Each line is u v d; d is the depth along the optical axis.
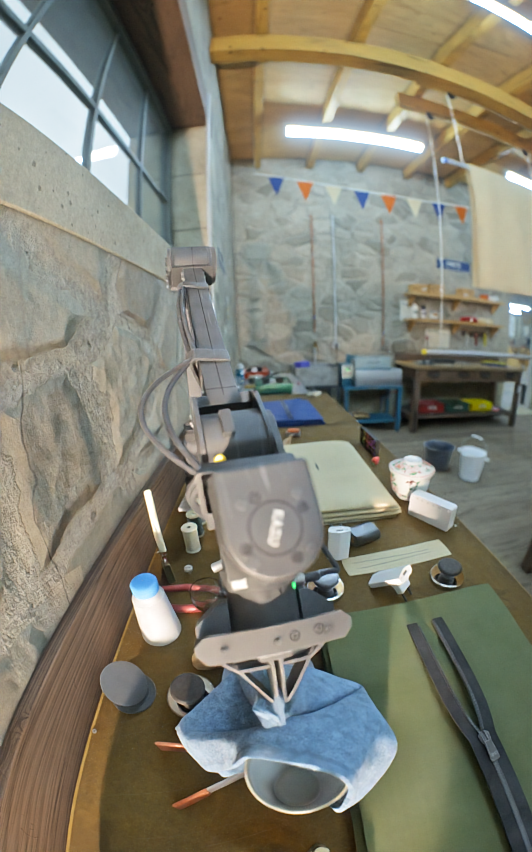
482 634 0.321
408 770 0.179
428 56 1.053
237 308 3.838
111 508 0.462
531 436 3.561
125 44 0.473
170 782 0.193
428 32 0.743
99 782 0.170
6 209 0.196
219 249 2.100
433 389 4.367
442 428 4.034
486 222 1.668
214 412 0.289
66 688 0.228
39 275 0.278
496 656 0.286
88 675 0.275
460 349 4.183
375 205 3.453
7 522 0.231
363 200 2.628
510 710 0.210
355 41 0.994
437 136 2.296
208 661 0.172
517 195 1.578
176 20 0.417
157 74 0.776
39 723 0.165
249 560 0.162
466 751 0.183
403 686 0.275
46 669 0.213
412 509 0.666
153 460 0.686
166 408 0.261
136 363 0.602
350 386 3.801
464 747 0.188
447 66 1.036
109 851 0.078
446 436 3.721
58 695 0.211
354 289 3.838
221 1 0.598
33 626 0.233
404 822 0.121
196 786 0.193
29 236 0.245
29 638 0.222
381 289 3.852
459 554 0.527
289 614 0.212
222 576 0.225
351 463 0.869
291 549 0.169
